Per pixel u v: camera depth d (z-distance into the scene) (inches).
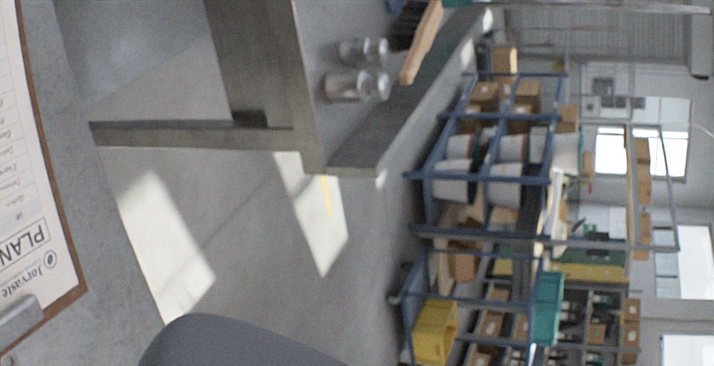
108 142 42.38
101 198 21.18
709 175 315.40
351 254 132.46
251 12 33.01
